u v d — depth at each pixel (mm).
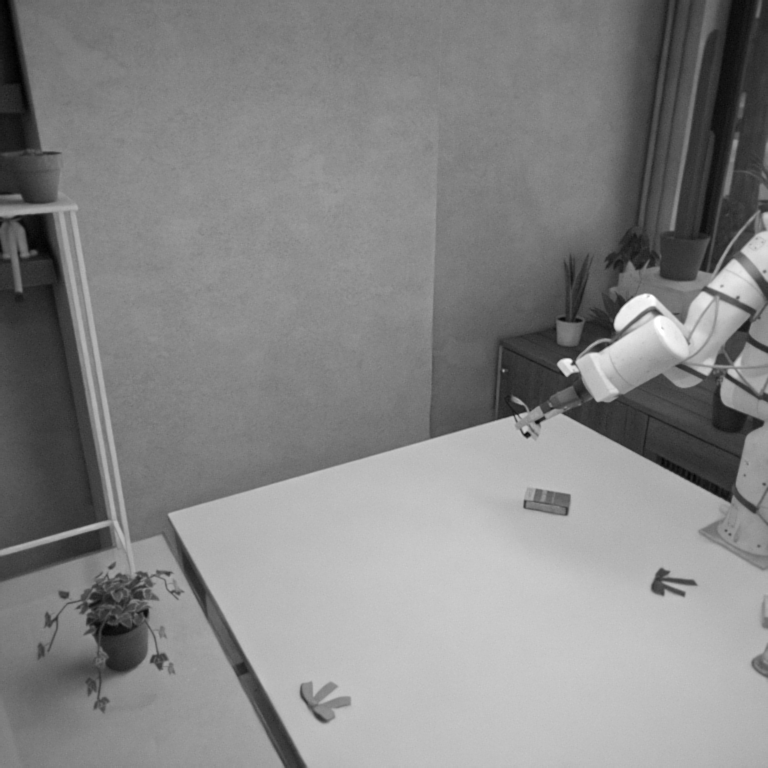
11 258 2044
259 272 2363
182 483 2483
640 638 1446
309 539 1751
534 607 1529
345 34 2241
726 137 3495
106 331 2173
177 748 1012
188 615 1261
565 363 1544
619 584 1600
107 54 1927
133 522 2437
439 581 1607
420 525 1807
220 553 1698
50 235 2143
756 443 1626
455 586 1591
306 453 2711
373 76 2336
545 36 3078
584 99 3306
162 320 2251
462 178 3107
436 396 3459
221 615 1522
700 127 2980
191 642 1201
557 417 2383
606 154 3492
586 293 3754
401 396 2855
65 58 1881
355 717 1265
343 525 1806
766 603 1496
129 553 1287
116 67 1948
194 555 1691
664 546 1730
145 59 1978
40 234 2334
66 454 2625
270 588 1583
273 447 2625
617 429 2965
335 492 1949
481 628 1470
